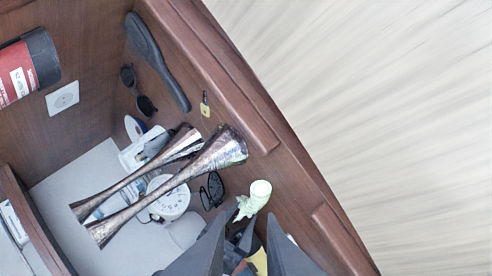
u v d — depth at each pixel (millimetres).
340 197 367
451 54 198
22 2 327
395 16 218
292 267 138
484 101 193
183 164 710
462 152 228
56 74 407
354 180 339
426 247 301
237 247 517
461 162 232
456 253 272
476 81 192
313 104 329
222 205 673
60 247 847
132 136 812
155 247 969
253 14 322
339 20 257
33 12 371
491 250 236
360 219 359
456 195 249
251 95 451
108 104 837
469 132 215
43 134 696
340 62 280
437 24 195
